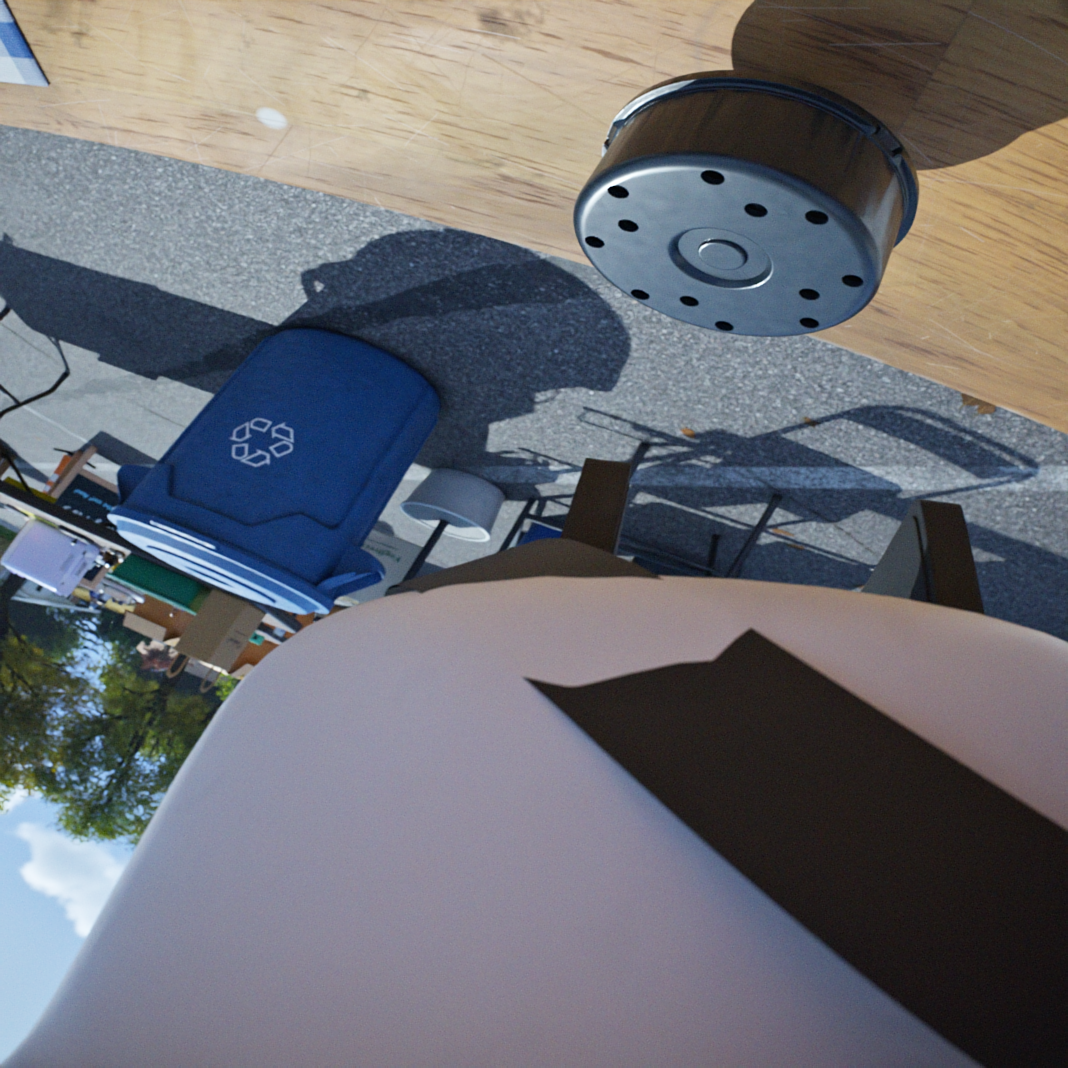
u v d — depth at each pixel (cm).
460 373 205.2
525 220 26.5
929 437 152.5
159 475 189.9
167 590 243.3
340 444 195.9
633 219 15.8
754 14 15.7
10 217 210.9
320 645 5.2
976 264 20.3
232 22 21.4
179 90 25.5
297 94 24.0
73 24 23.2
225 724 5.0
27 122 30.4
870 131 14.2
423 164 25.5
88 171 171.9
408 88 22.2
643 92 15.8
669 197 14.8
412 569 269.7
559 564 5.5
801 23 15.4
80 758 3462.5
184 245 191.7
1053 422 25.0
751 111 14.0
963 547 6.7
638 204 15.3
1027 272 19.6
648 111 15.5
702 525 241.9
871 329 24.9
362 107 23.7
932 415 145.3
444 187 26.3
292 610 208.7
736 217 14.6
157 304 233.7
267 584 182.4
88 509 488.9
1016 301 20.8
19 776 3264.4
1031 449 141.2
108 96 27.0
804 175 13.3
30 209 201.5
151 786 3410.4
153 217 183.2
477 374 202.3
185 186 165.1
